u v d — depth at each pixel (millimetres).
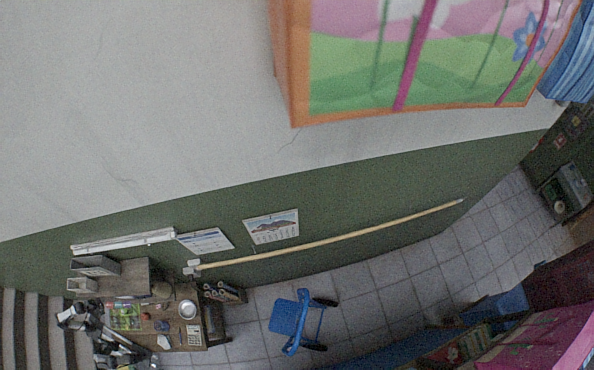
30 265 776
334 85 294
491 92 352
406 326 1985
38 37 164
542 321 604
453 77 313
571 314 460
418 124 674
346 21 214
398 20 222
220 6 285
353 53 253
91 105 330
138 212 681
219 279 1654
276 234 1095
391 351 1544
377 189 986
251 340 1923
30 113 255
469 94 354
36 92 234
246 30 337
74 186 477
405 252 2415
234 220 897
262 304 2125
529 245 2359
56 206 505
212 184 673
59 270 929
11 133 250
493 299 1571
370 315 2068
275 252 1169
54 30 177
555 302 812
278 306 2116
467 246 2420
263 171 687
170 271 1223
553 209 2414
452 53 271
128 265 965
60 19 170
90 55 253
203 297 2123
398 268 2322
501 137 896
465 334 1117
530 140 1042
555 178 2603
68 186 467
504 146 994
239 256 1278
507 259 2286
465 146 873
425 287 2195
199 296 1570
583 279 631
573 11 176
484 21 220
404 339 1790
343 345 1912
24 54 165
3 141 245
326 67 267
